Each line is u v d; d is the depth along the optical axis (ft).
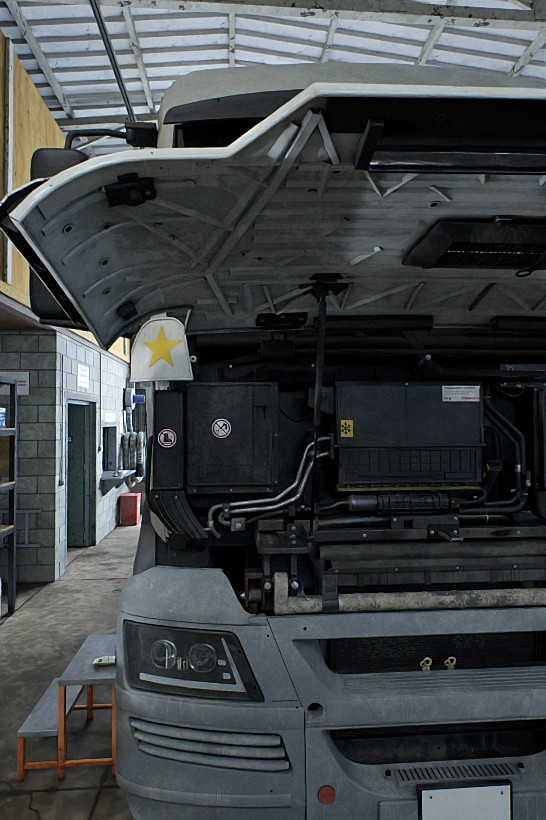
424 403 6.420
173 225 3.911
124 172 3.241
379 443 6.363
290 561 5.891
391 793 5.740
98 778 8.524
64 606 16.455
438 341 6.293
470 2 16.992
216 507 6.252
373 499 6.403
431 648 6.567
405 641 6.533
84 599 17.095
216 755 5.697
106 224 3.656
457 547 6.382
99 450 25.021
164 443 6.157
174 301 5.085
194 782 5.682
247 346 6.300
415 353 6.210
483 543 6.460
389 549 6.319
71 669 8.884
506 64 19.567
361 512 6.572
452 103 2.884
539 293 5.346
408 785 5.835
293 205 3.785
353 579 6.090
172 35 19.233
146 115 23.194
